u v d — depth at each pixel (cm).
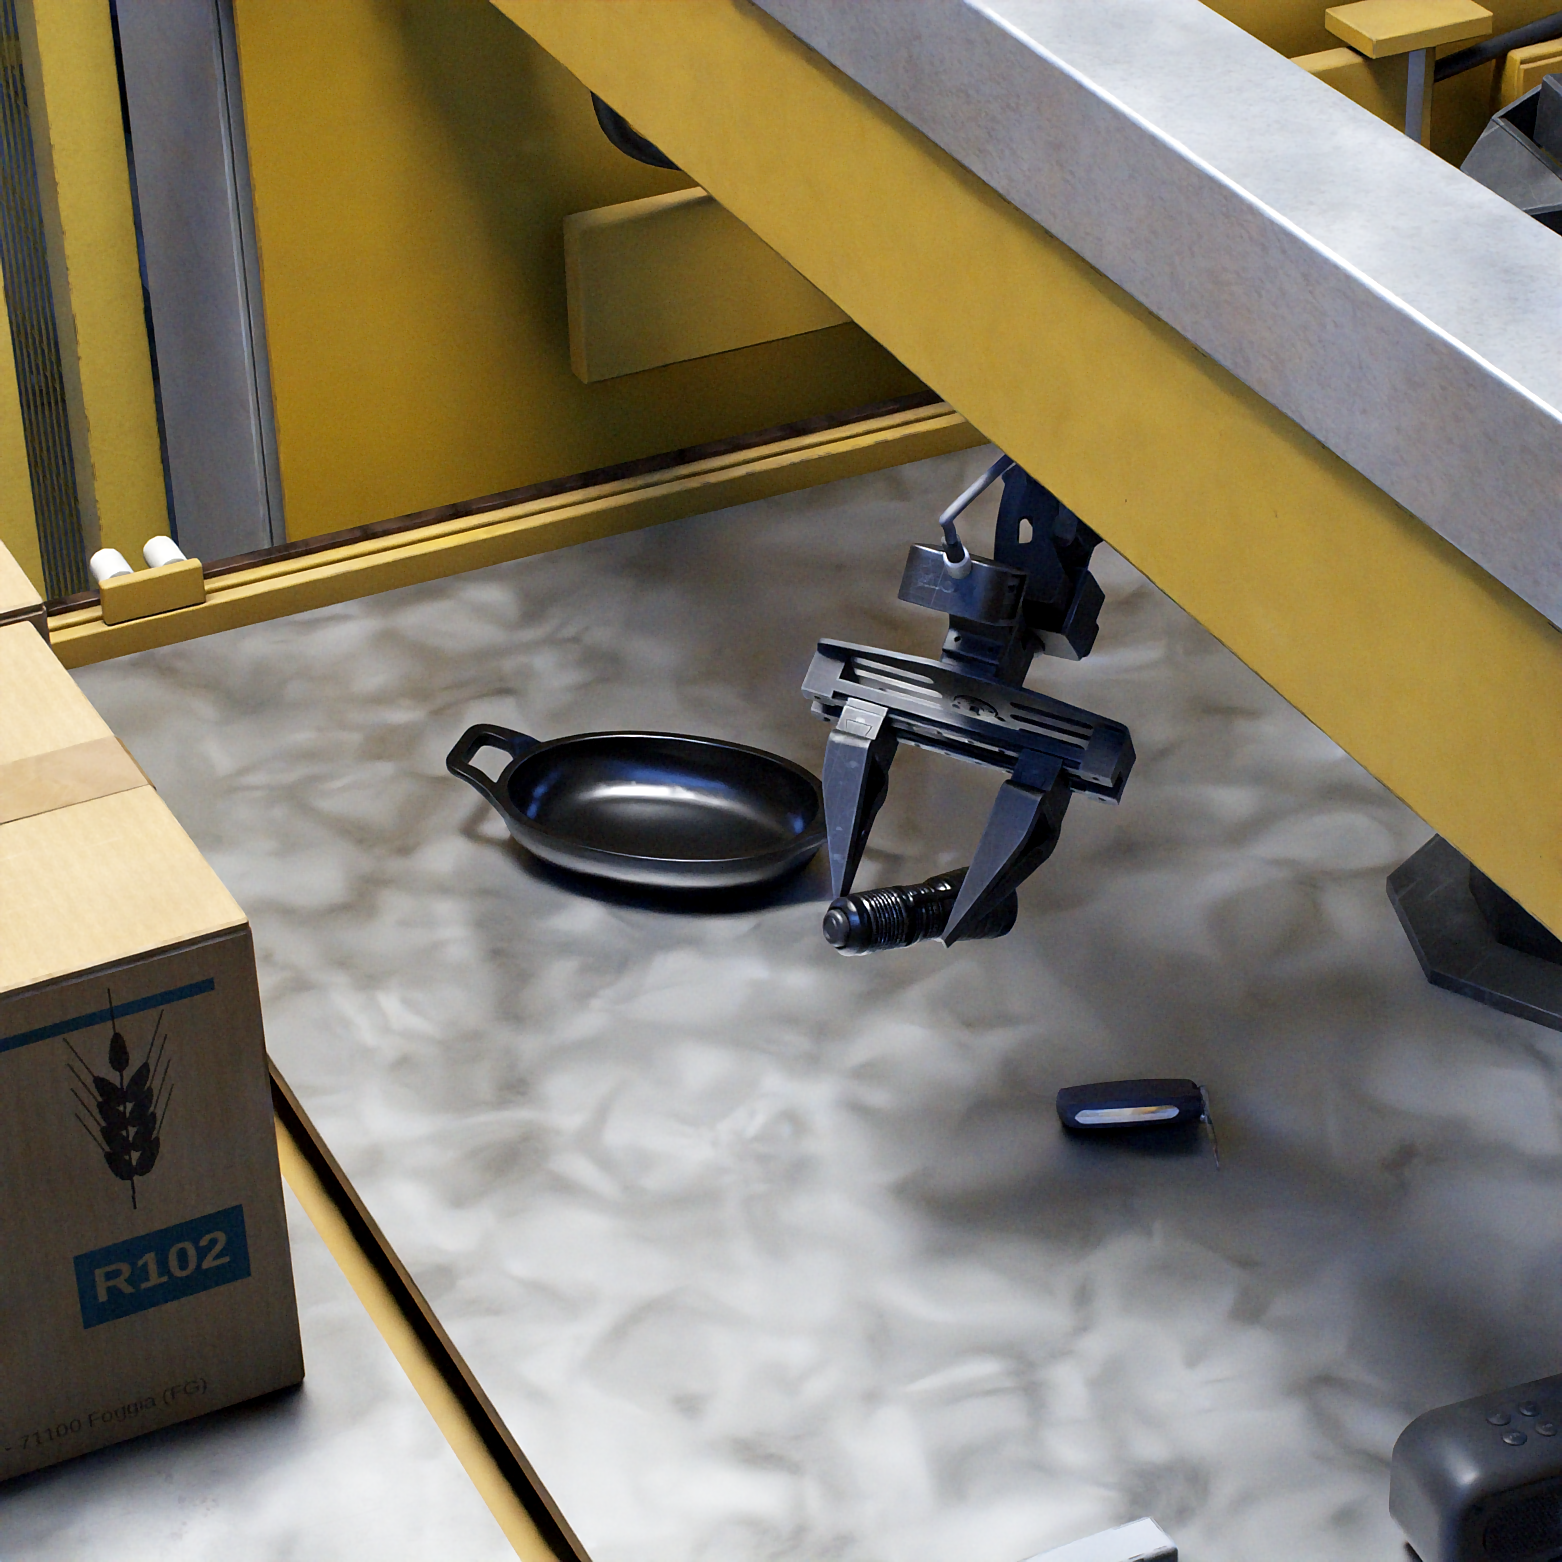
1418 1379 187.4
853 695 192.8
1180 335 159.5
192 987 175.9
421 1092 207.8
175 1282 182.7
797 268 191.9
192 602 245.5
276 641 245.9
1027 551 192.6
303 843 227.4
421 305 256.9
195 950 175.1
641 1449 184.9
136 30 260.3
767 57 189.1
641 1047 210.5
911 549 184.7
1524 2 282.2
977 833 226.3
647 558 253.1
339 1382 188.7
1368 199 150.6
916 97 174.5
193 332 265.7
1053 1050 209.3
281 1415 187.0
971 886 188.9
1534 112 198.2
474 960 217.4
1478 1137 202.2
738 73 192.6
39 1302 179.9
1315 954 215.7
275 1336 186.6
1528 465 138.3
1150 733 234.5
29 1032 173.3
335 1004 214.4
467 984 215.6
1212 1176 200.3
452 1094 207.6
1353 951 215.8
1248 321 153.2
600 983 215.3
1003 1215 198.2
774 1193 200.1
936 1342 190.5
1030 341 171.5
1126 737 189.6
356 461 260.1
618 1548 179.5
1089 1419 185.7
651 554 253.5
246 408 258.5
